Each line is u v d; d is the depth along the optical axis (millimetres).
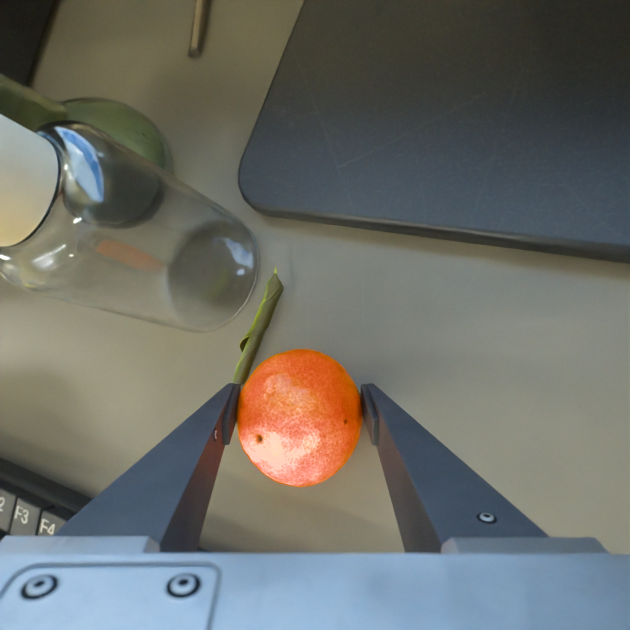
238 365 220
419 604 58
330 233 220
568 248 164
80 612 57
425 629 55
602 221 159
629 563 65
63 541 84
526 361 174
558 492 162
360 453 194
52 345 291
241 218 245
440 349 188
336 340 208
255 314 230
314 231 224
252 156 231
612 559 66
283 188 219
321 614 57
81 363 276
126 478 114
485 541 84
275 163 224
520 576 63
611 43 169
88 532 92
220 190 255
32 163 150
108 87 316
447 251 194
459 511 100
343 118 212
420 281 197
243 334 231
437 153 189
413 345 193
